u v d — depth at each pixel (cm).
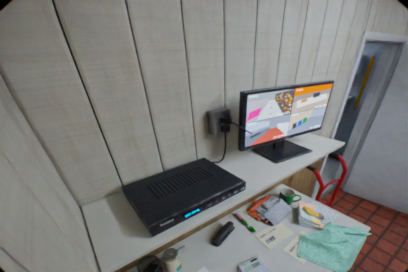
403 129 179.6
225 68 67.4
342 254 83.0
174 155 70.8
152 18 48.4
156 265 83.7
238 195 60.2
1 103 30.3
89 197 59.1
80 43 42.6
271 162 77.6
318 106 81.1
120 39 46.5
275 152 83.1
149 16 47.8
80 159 53.0
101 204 58.7
